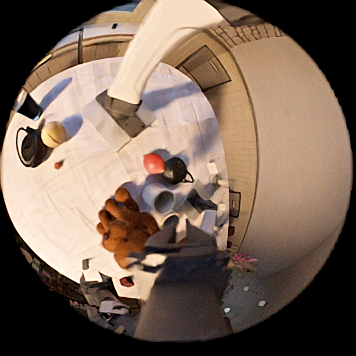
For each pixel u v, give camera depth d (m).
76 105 0.169
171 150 0.420
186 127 0.457
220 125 1.240
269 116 0.714
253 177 1.198
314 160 0.406
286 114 0.537
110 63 0.184
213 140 0.610
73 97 0.152
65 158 0.181
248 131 0.983
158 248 0.064
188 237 0.103
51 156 0.145
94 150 0.241
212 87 0.990
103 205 0.272
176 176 0.371
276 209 1.043
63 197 0.179
